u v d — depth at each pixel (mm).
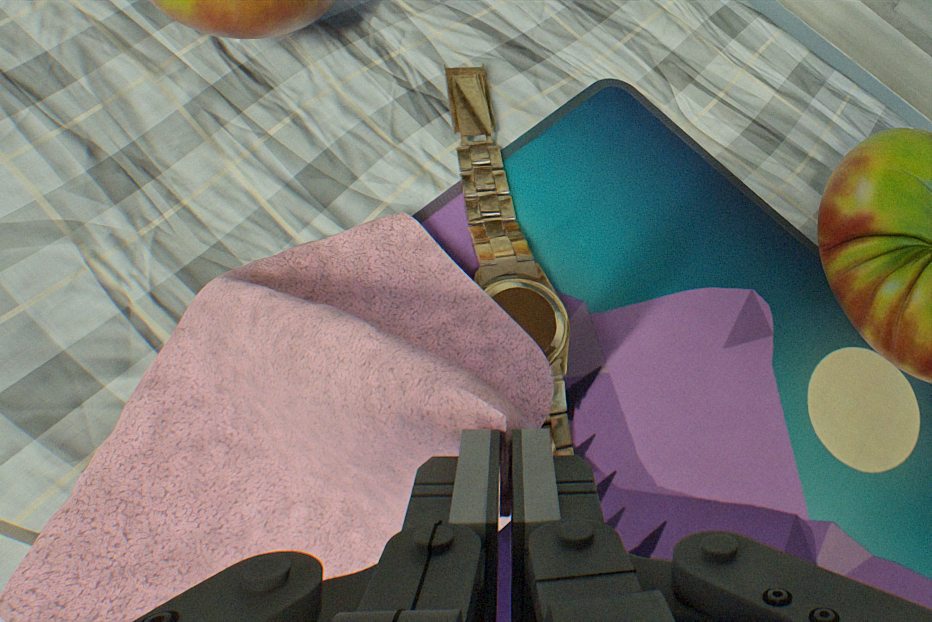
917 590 251
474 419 139
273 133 263
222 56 272
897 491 274
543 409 230
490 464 115
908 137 298
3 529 169
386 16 318
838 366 300
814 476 265
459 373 146
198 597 74
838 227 290
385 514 184
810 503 258
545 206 291
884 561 254
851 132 393
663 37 380
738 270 310
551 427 237
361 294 235
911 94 530
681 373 271
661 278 293
